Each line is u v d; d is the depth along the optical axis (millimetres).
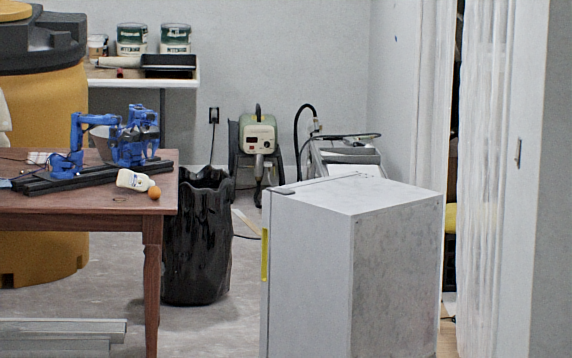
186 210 7289
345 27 9462
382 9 8860
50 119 7577
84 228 6248
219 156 9596
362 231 5814
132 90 9477
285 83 9518
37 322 7052
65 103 7638
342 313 5860
